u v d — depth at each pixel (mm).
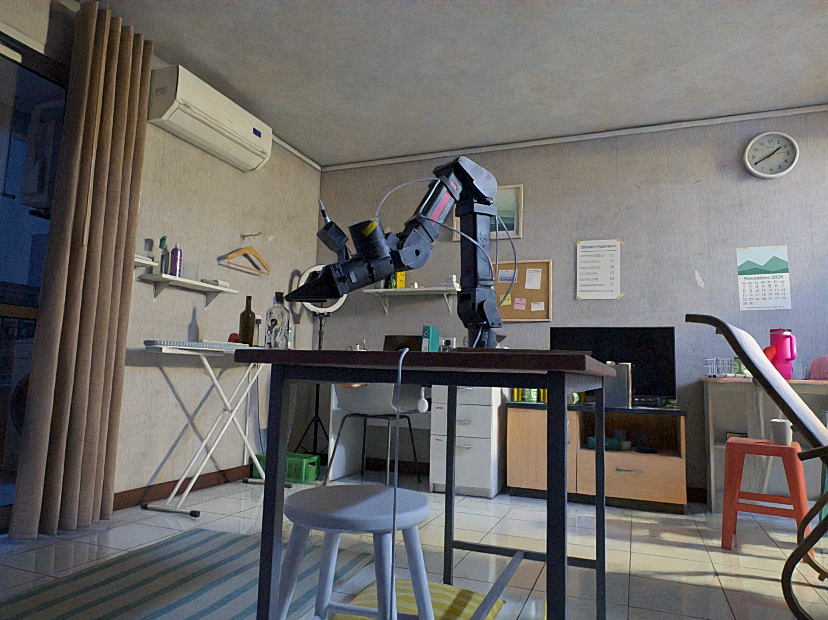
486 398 3268
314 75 3150
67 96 2397
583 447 3312
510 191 3930
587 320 3647
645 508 3053
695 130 3541
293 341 4156
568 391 841
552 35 2717
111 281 2479
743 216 3385
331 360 838
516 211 3897
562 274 3741
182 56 2998
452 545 1762
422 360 785
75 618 1542
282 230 4047
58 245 2301
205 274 3315
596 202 3715
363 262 1024
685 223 3499
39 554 2061
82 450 2328
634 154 3661
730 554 2310
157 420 2968
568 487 3165
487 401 3263
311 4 2541
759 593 1889
